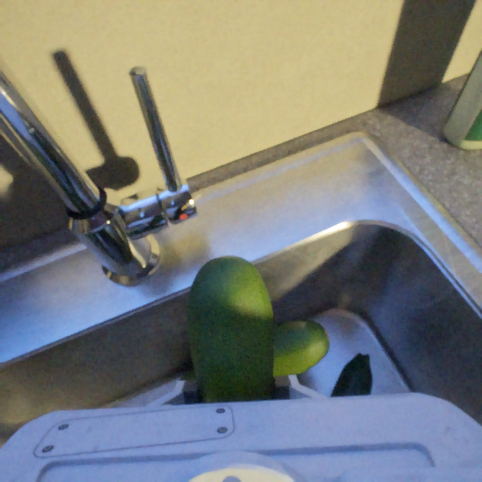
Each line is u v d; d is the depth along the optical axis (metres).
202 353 0.179
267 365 0.188
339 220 0.296
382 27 0.292
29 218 0.317
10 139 0.172
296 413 0.152
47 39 0.212
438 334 0.295
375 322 0.401
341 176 0.321
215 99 0.289
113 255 0.257
